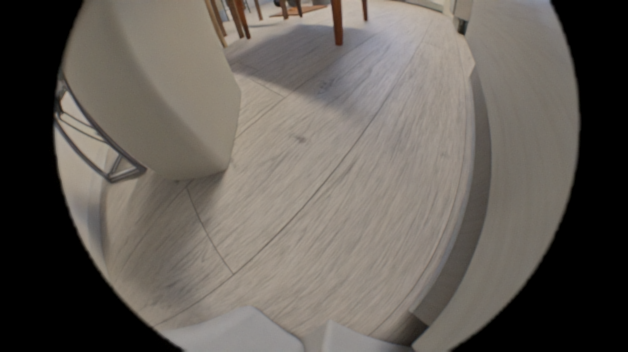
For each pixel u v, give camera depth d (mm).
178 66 138
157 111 112
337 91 335
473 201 119
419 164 202
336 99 318
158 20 87
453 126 233
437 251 113
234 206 192
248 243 156
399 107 283
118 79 61
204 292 90
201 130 182
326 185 205
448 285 56
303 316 84
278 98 345
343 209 180
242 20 655
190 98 163
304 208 187
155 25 85
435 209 152
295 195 200
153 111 108
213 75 230
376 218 165
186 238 149
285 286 116
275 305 95
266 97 354
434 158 202
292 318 82
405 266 114
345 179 207
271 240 160
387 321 63
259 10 1117
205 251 140
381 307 82
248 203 195
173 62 128
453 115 250
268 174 225
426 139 227
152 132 123
